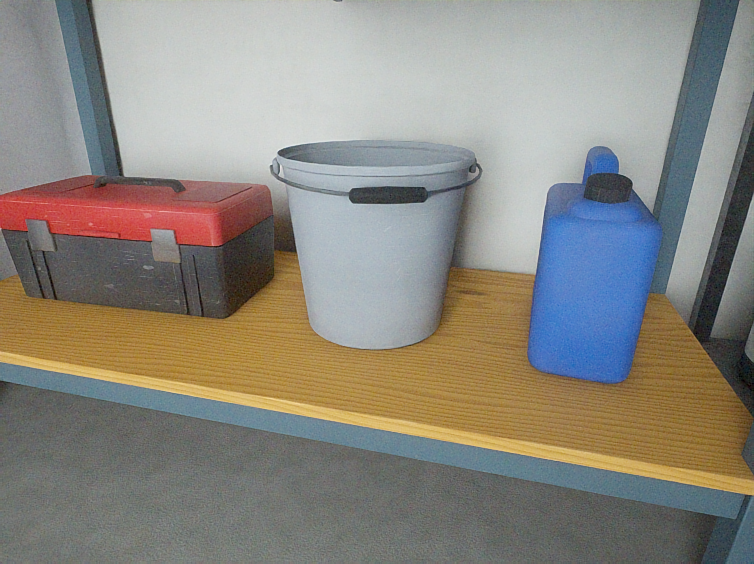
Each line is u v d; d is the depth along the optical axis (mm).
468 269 987
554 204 618
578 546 647
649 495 509
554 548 644
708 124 816
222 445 821
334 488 736
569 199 636
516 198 939
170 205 723
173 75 1025
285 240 1101
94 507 701
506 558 630
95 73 1032
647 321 776
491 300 847
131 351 681
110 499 714
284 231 1093
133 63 1038
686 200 812
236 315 787
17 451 805
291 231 1089
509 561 626
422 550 640
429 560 626
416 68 900
